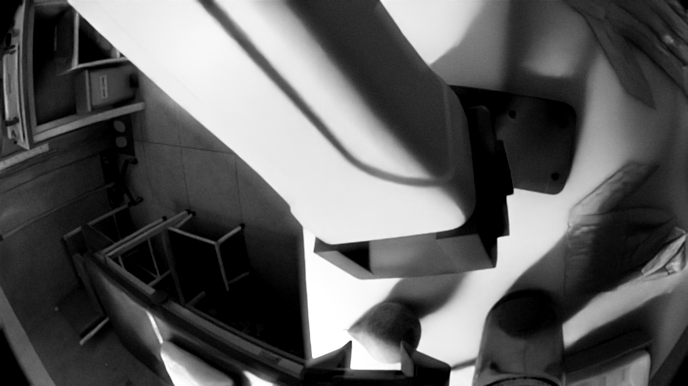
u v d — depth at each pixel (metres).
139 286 1.103
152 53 0.058
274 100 0.069
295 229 1.484
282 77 0.066
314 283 0.367
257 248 1.629
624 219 0.204
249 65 0.061
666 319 0.207
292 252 1.538
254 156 0.092
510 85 0.226
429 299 0.314
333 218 0.114
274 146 0.083
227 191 1.588
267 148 0.084
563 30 0.193
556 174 0.229
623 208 0.211
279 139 0.081
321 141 0.080
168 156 1.713
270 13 0.053
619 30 0.167
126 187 1.905
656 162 0.186
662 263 0.193
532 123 0.218
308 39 0.059
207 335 0.910
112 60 1.412
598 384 0.235
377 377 0.165
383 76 0.079
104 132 1.857
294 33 0.057
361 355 0.379
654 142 0.183
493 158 0.139
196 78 0.065
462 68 0.236
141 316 1.039
